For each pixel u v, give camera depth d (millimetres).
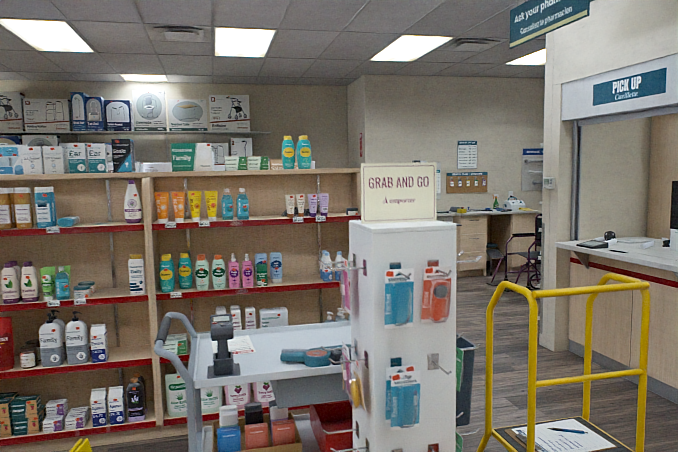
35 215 2948
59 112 6927
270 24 4735
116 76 7031
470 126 7652
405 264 1217
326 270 3095
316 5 4222
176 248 3142
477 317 5283
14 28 4673
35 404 2805
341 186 3336
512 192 7910
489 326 1924
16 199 2682
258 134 7901
